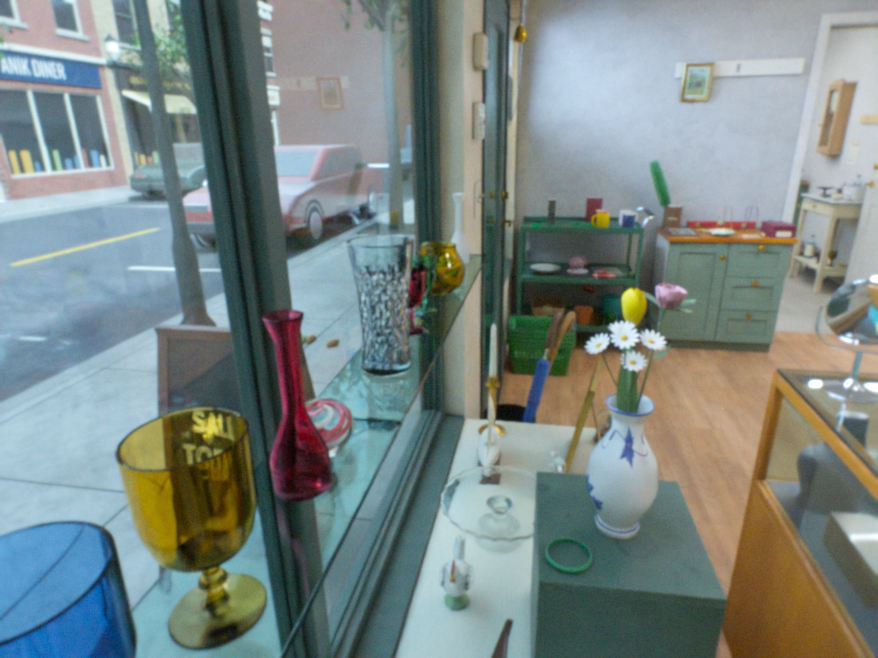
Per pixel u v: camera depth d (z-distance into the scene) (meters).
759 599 1.356
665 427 2.879
